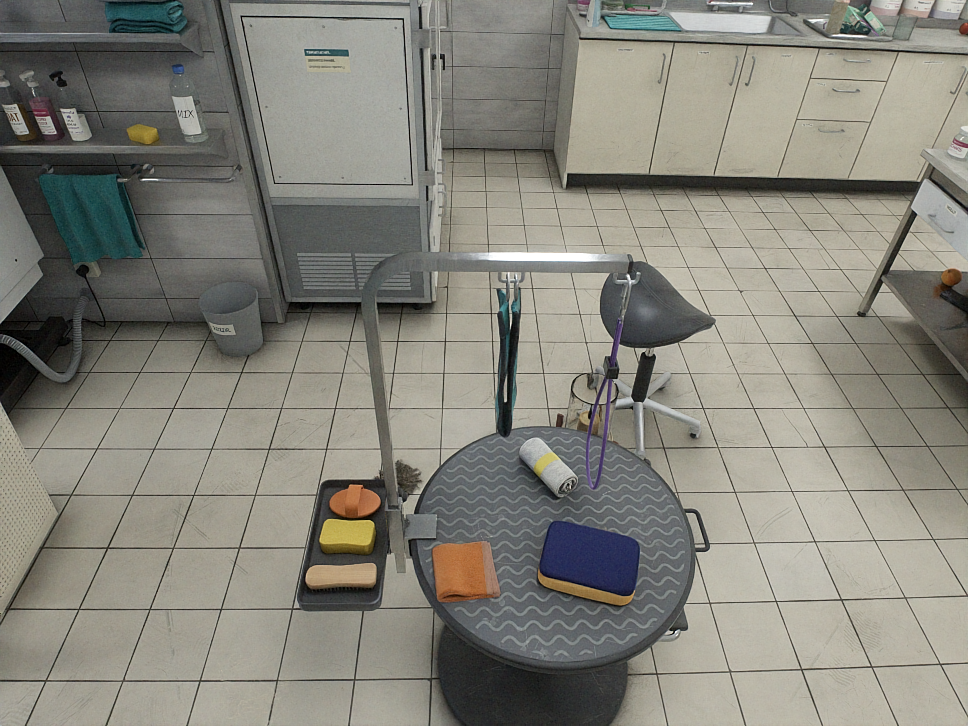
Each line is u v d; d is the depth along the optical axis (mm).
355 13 2098
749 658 1784
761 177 3922
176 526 2047
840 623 1869
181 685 1680
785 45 3415
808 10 3806
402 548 1366
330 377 2597
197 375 2580
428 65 2220
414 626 1827
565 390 2583
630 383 2626
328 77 2225
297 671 1720
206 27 2054
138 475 2194
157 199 2444
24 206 2441
